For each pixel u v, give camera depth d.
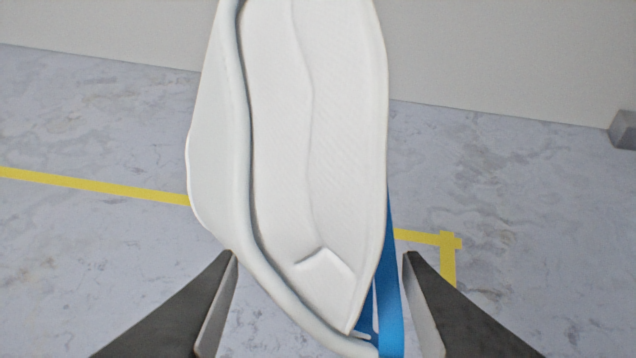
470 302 0.134
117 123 0.656
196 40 0.711
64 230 0.533
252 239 0.150
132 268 0.505
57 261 0.506
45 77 0.716
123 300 0.480
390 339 0.162
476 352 0.112
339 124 0.125
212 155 0.178
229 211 0.153
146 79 0.726
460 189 0.607
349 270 0.142
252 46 0.156
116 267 0.505
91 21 0.718
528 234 0.564
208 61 0.174
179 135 0.647
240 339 0.459
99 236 0.530
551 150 0.666
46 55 0.754
